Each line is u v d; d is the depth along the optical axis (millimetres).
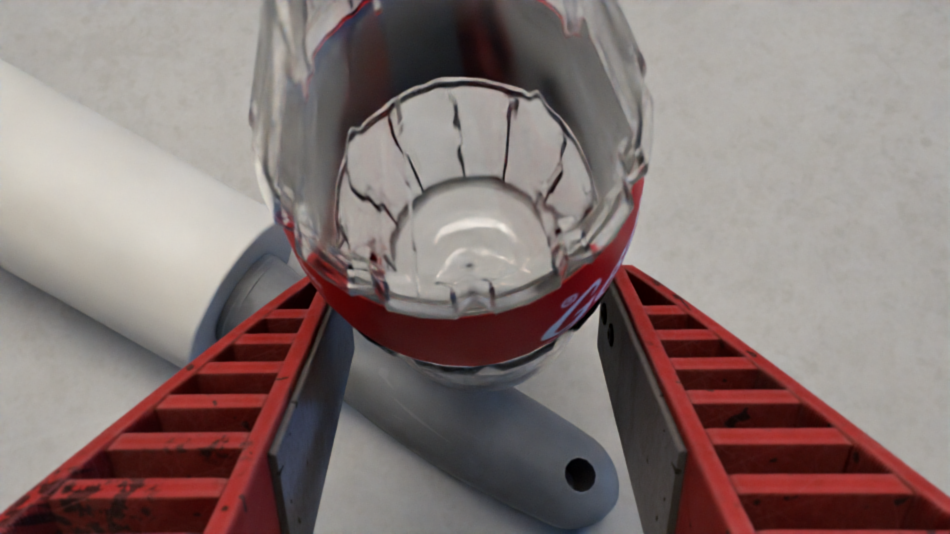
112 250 188
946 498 76
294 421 95
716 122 257
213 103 266
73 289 194
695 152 253
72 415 230
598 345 140
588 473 206
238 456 87
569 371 230
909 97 257
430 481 220
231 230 193
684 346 109
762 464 87
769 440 86
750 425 94
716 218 245
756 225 244
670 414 92
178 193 195
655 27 270
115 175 193
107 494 79
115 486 80
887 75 260
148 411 93
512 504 202
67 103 207
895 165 249
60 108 202
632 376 110
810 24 269
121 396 232
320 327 115
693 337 109
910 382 225
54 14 281
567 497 198
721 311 234
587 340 233
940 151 250
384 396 200
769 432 87
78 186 190
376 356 203
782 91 260
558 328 98
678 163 252
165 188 195
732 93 260
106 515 80
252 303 199
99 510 79
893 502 78
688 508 85
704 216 245
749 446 85
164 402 95
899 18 268
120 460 87
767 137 254
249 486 80
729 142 254
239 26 277
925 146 251
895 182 247
